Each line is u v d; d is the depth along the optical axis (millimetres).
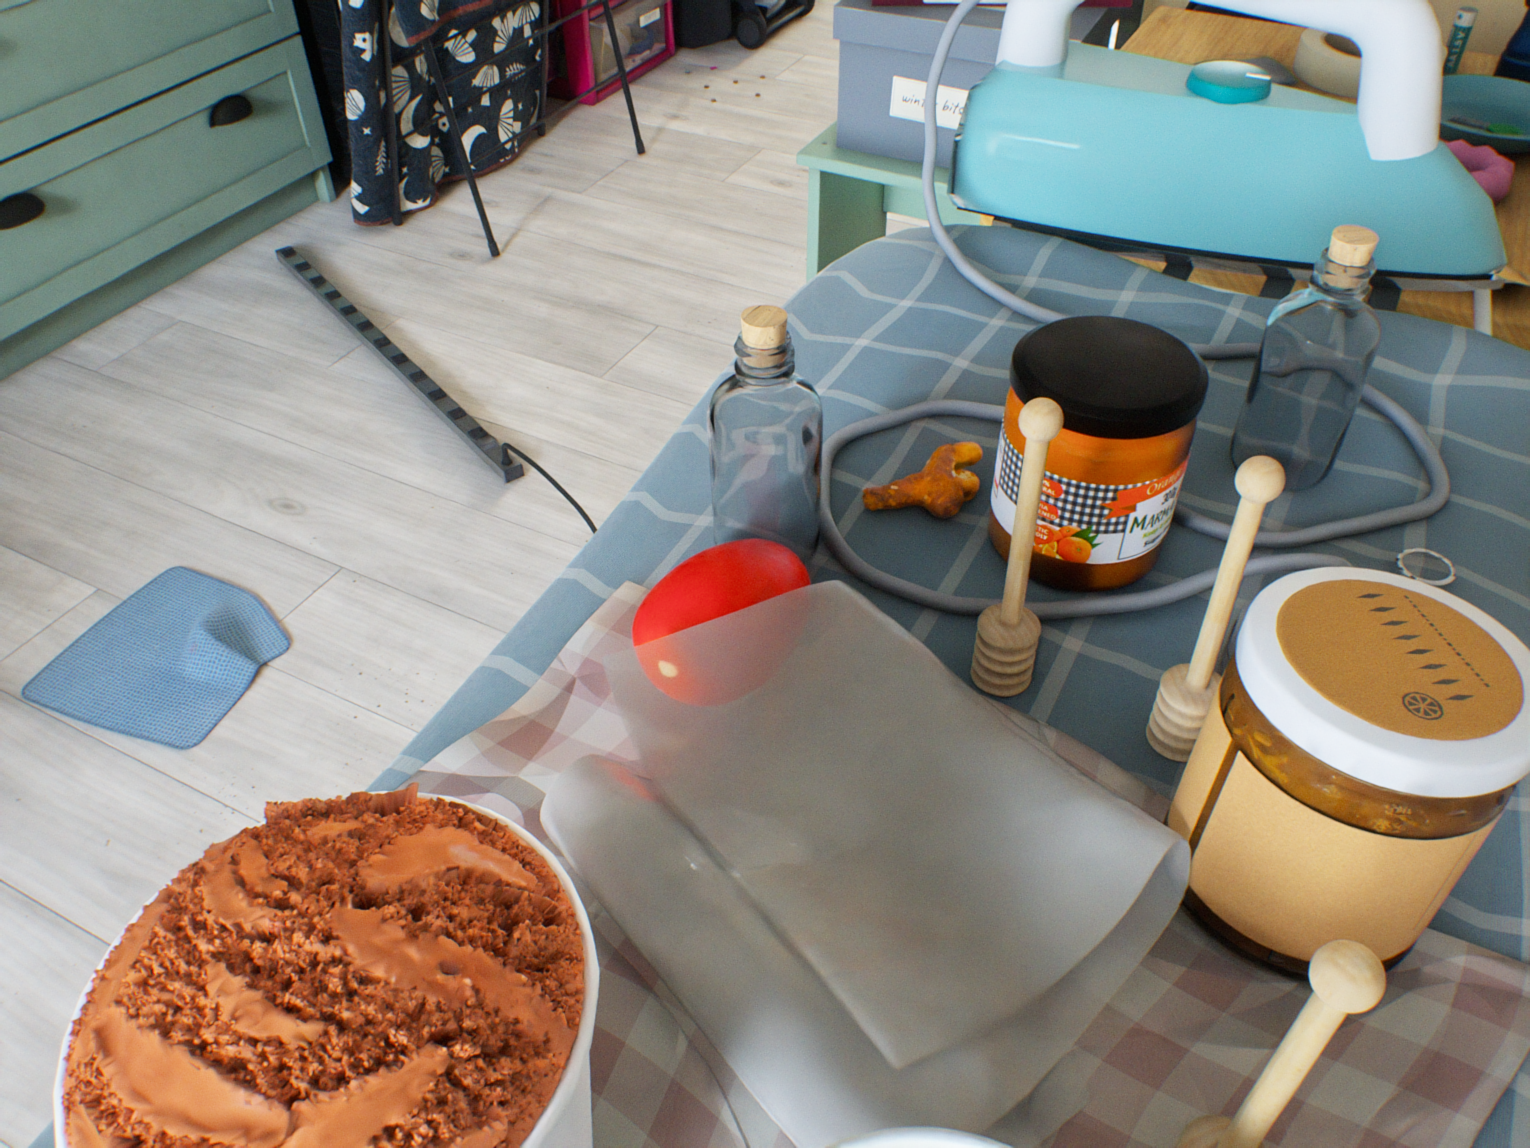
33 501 1868
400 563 1756
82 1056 215
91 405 2056
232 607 1678
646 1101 309
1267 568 438
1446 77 955
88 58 2027
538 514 1835
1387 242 614
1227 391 541
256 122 2360
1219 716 315
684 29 3233
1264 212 620
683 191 2637
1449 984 330
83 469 1926
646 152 2786
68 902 1347
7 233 1998
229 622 1661
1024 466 355
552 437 1979
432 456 1944
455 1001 213
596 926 346
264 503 1860
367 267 2400
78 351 2182
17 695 1574
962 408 524
